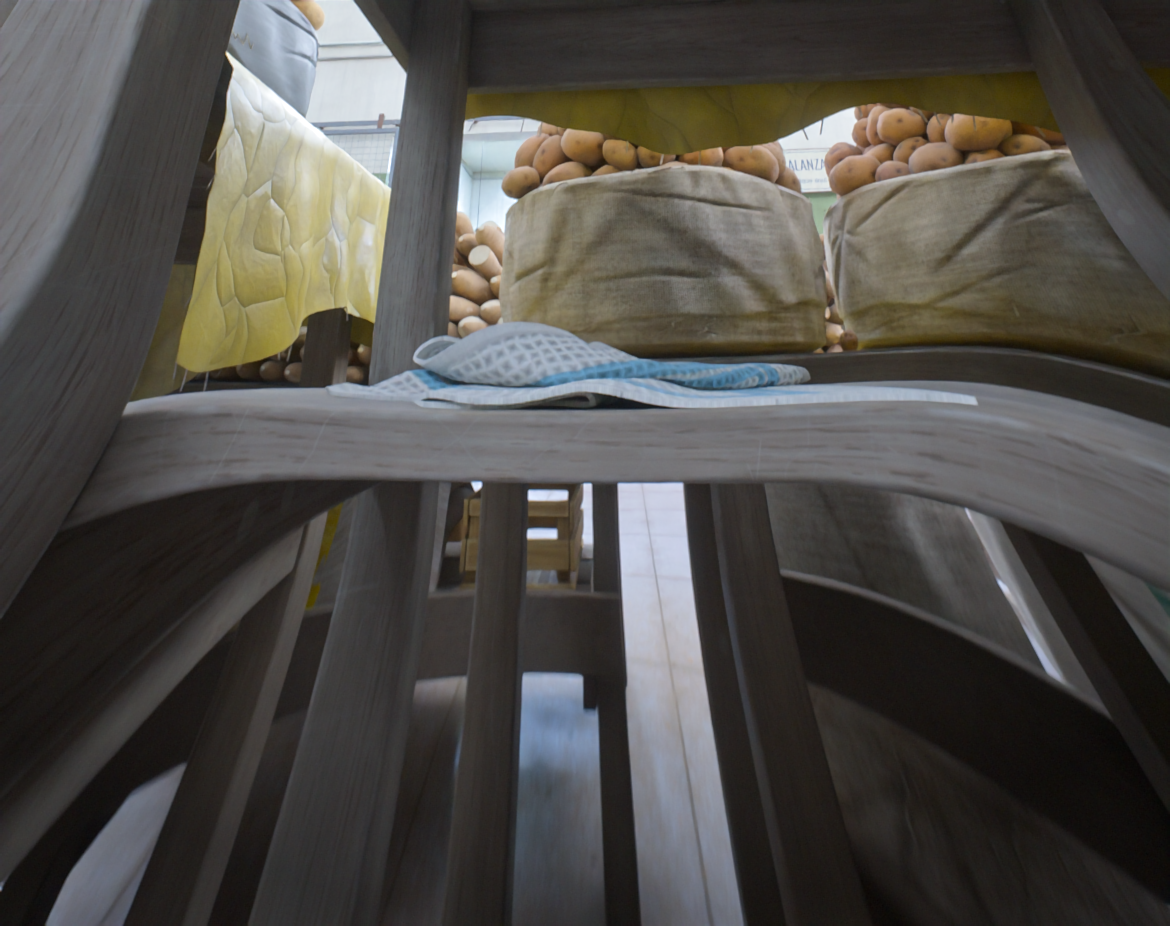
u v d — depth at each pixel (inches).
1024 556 38.41
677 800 41.40
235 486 11.77
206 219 24.70
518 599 28.29
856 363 25.89
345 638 19.47
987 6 30.45
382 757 18.75
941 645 37.69
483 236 53.79
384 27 27.18
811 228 35.39
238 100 28.06
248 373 46.75
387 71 199.16
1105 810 36.76
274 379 46.39
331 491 15.37
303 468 8.28
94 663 9.90
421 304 23.83
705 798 41.80
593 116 31.93
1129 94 25.35
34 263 7.60
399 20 28.29
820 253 36.06
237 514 11.90
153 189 9.36
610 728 37.96
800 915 22.02
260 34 37.57
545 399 9.66
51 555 8.89
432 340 14.81
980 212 30.29
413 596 19.85
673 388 12.54
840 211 37.51
